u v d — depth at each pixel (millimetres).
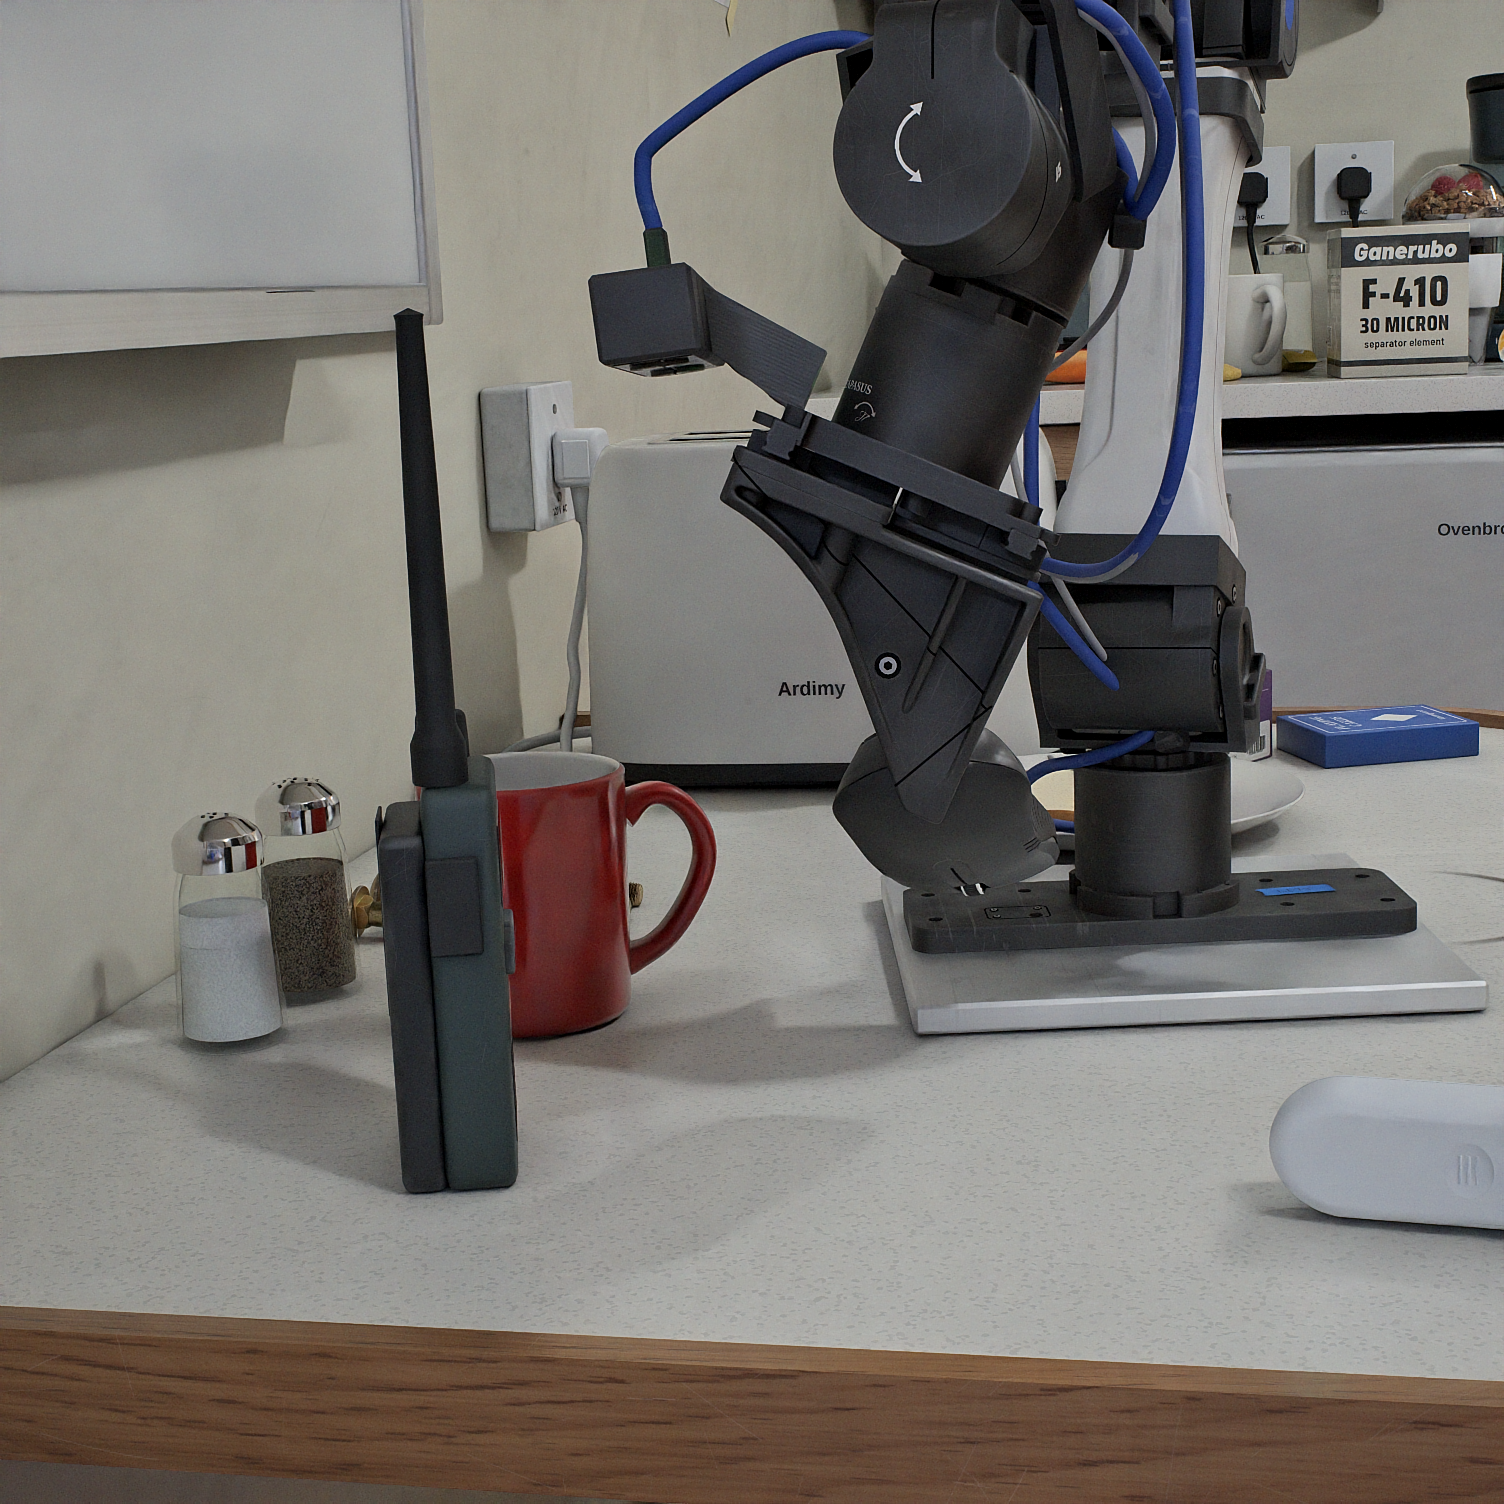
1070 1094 825
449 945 738
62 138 912
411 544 726
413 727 1314
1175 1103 812
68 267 916
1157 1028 893
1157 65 754
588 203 1643
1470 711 1449
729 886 1135
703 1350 619
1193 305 747
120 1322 652
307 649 1172
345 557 1219
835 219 2540
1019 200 667
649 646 1338
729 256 2058
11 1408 656
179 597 1037
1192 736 956
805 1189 749
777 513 739
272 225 1100
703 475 1316
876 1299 665
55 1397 652
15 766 903
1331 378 2231
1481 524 2171
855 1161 771
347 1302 678
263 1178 778
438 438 1353
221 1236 731
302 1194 763
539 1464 625
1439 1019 889
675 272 703
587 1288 681
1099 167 711
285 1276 699
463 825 736
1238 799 1228
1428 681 2207
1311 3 2679
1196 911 959
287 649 1149
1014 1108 814
